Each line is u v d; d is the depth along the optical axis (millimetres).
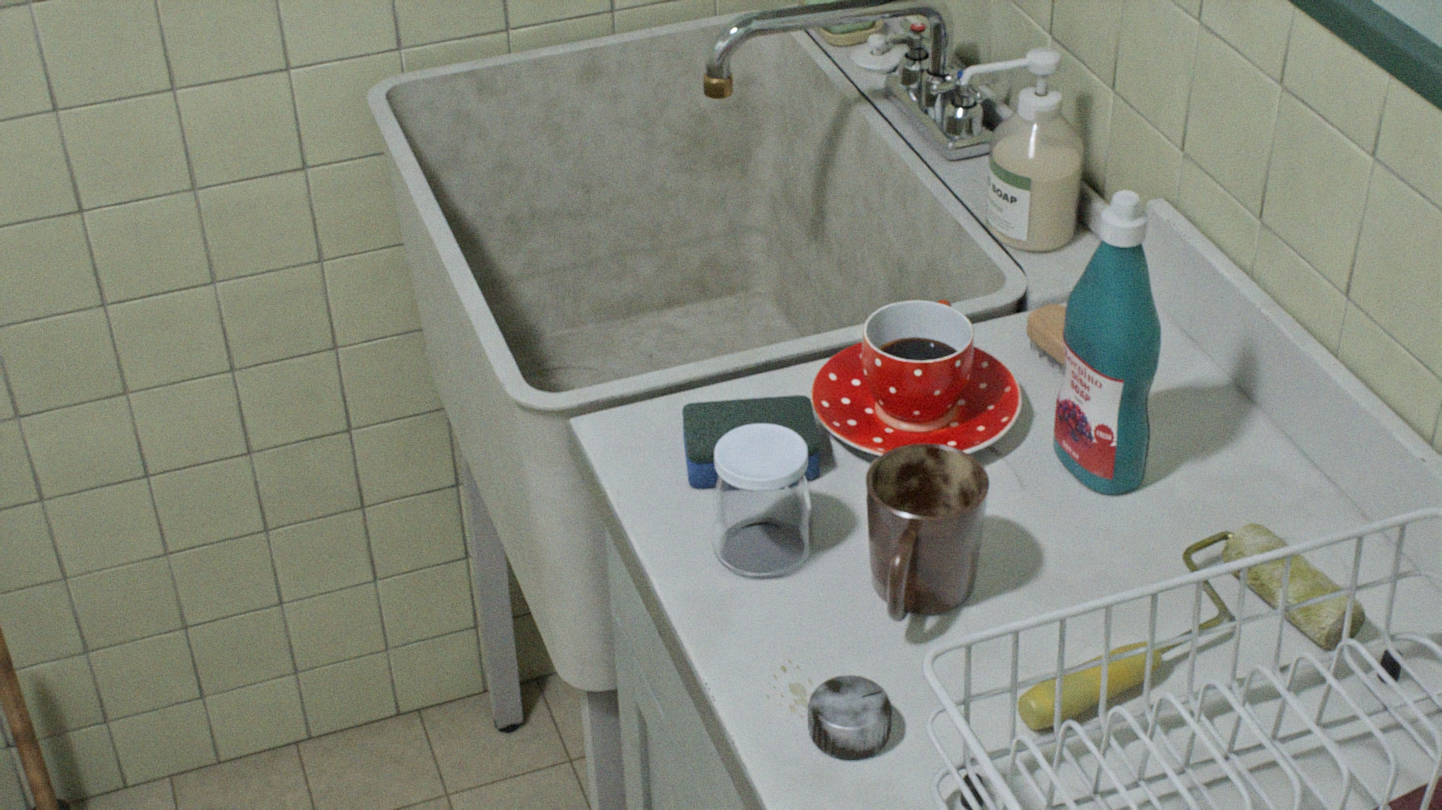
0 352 2022
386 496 2288
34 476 2116
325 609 2350
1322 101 1367
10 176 1920
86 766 2357
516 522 1750
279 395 2163
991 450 1468
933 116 1833
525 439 1573
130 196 1974
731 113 2108
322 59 1964
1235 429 1481
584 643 1707
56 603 2214
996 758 1194
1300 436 1454
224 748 2415
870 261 1935
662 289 2191
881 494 1334
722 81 1747
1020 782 1207
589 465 1469
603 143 2074
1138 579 1351
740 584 1357
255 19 1917
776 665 1293
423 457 2275
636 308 2192
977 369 1525
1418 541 1343
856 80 1940
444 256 1702
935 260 1789
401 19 1969
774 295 2217
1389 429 1347
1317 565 1358
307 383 2167
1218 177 1518
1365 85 1317
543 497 1604
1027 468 1450
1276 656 1234
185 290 2054
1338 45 1335
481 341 1599
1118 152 1659
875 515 1294
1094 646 1300
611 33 2057
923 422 1472
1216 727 1239
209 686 2354
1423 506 1328
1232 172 1497
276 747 2446
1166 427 1485
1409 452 1330
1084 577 1354
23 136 1903
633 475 1455
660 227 2150
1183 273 1563
